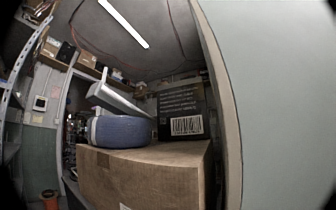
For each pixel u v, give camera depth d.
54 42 0.858
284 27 0.106
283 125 0.091
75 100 3.125
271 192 0.074
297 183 0.060
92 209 0.138
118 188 0.133
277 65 0.107
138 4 0.950
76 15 0.809
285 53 0.103
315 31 0.073
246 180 0.093
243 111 0.117
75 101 3.231
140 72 2.539
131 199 0.119
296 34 0.095
